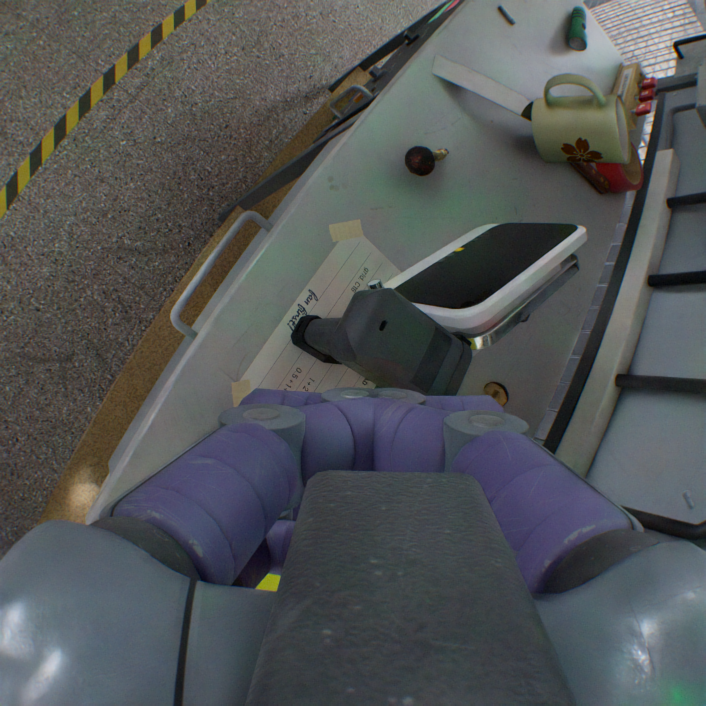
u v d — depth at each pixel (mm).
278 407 126
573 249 451
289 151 1175
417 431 121
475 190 594
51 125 1040
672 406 518
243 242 1139
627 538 60
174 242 1240
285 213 495
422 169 526
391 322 350
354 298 367
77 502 979
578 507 70
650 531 453
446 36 565
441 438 116
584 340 2071
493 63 607
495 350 622
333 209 503
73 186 1094
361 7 1449
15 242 1032
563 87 687
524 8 644
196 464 86
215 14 1217
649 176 753
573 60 706
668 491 463
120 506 70
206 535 70
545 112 563
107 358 1176
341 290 513
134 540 60
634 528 66
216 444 96
